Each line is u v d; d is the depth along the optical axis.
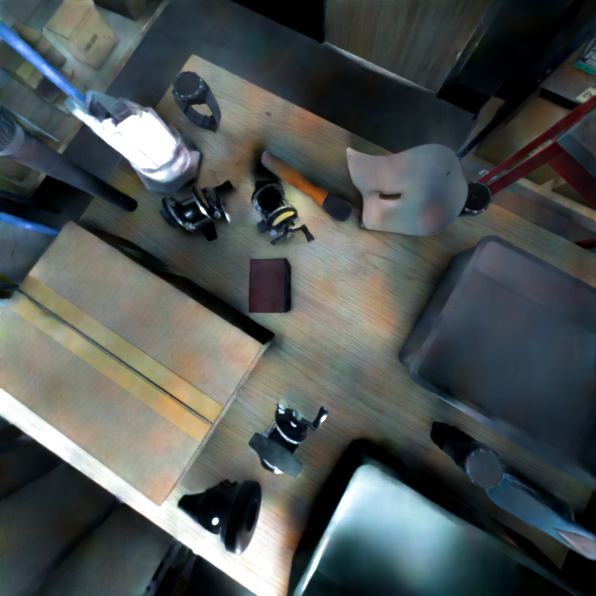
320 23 1.173
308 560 0.189
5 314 0.202
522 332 0.248
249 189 0.278
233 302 0.265
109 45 1.095
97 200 0.283
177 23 1.304
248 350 0.193
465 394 0.244
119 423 0.190
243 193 0.278
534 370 0.244
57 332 0.199
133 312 0.199
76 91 0.380
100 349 0.197
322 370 0.254
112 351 0.196
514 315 0.251
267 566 0.236
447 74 1.124
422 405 0.247
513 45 0.901
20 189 1.056
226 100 0.292
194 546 0.240
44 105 1.096
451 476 0.239
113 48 1.114
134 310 0.199
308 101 1.229
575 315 0.241
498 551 0.228
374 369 0.252
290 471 0.192
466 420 0.244
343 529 0.235
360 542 0.233
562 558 0.228
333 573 0.231
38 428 0.258
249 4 1.275
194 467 0.248
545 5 0.779
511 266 0.226
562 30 0.699
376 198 0.251
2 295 0.677
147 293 0.200
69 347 0.197
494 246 0.214
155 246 0.275
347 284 0.263
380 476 0.191
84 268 0.204
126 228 0.278
